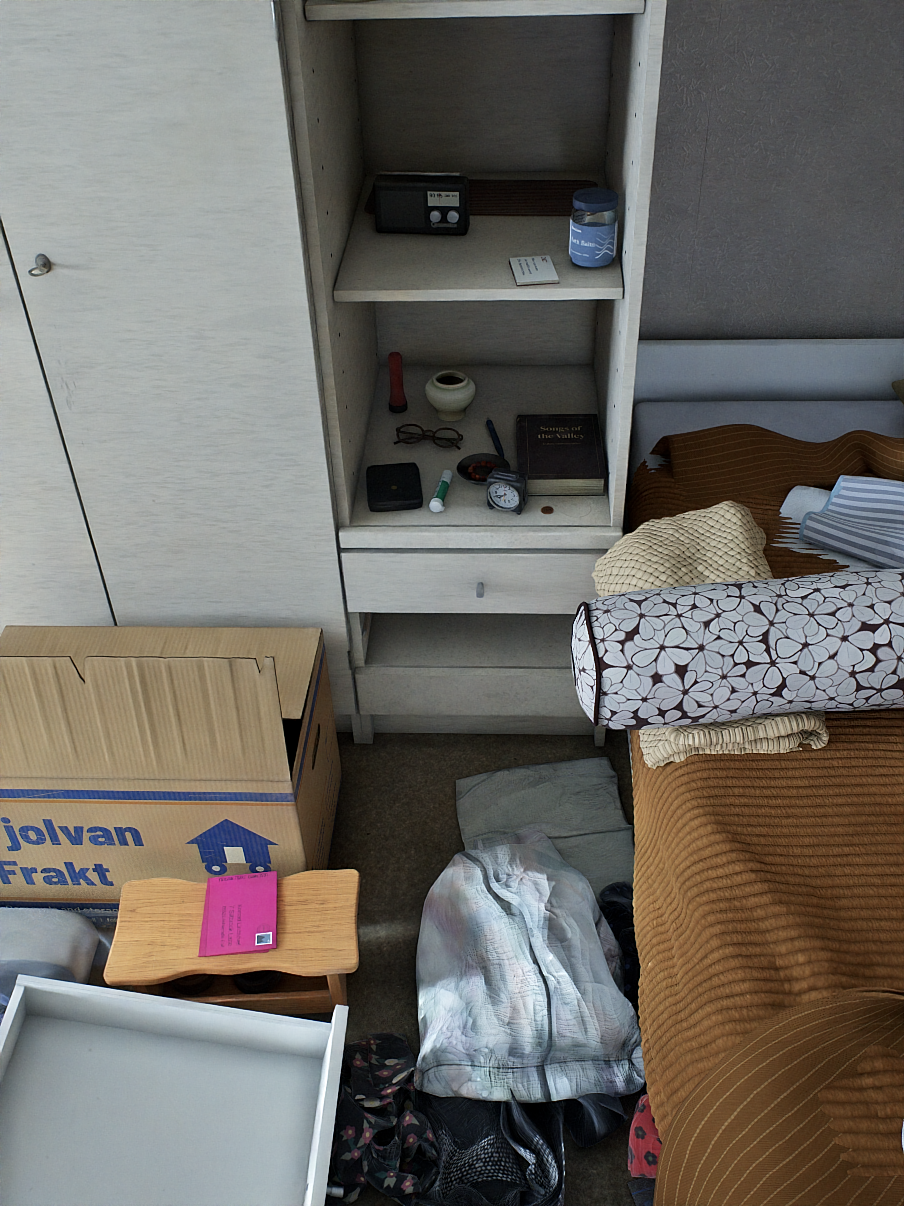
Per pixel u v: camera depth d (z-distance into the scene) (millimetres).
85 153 1499
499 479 1873
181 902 1728
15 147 1498
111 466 1815
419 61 1942
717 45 1931
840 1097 1168
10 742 1647
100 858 1801
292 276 1596
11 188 1533
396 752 2214
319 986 1767
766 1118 1148
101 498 1856
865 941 1310
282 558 1920
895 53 1927
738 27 1912
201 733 1623
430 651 2124
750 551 1696
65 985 1614
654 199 2103
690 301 2228
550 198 1939
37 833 1765
